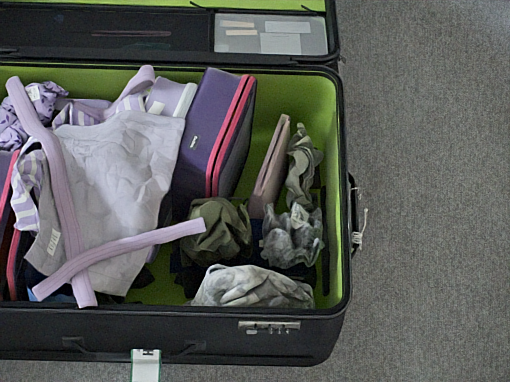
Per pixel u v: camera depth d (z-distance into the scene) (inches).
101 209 73.54
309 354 77.65
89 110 80.40
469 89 92.59
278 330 72.75
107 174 73.16
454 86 92.66
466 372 81.10
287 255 76.06
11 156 73.08
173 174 76.94
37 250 69.77
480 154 89.72
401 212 86.99
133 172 73.18
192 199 79.42
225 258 75.22
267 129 87.26
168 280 82.20
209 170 74.59
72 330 74.14
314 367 80.82
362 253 85.21
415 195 87.74
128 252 72.83
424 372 80.98
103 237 73.24
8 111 78.75
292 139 81.96
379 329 82.39
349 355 81.36
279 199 85.65
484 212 87.28
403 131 90.42
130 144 74.29
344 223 74.73
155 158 74.43
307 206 81.96
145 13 86.53
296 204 77.05
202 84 76.98
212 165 74.33
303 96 83.24
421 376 80.83
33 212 70.64
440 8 96.36
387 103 91.61
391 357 81.41
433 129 90.63
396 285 84.09
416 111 91.37
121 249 72.67
